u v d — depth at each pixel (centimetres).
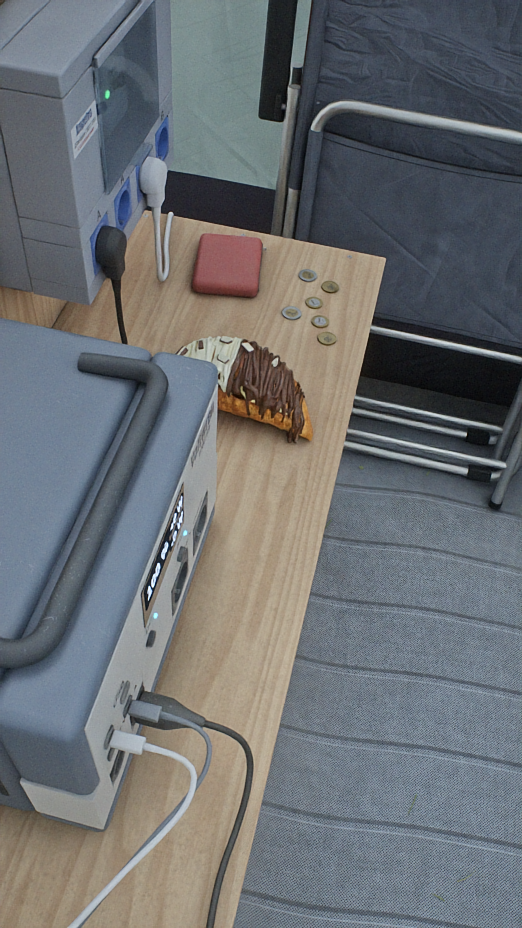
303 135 130.0
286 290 111.2
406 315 147.0
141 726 70.3
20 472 60.0
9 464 60.3
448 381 184.6
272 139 149.0
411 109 126.0
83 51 69.6
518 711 140.7
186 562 74.8
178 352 92.9
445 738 136.7
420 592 154.2
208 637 78.3
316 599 151.8
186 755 71.1
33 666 50.7
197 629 78.7
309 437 93.7
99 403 64.7
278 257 115.6
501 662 146.3
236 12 132.6
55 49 68.8
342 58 123.1
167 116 97.4
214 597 81.0
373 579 155.3
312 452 93.6
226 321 106.5
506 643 148.8
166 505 60.0
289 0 118.7
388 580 155.4
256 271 109.7
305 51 128.1
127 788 69.0
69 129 70.4
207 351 91.9
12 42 69.1
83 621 52.9
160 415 64.4
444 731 137.5
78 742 49.8
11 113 70.0
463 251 135.7
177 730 72.4
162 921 62.9
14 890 63.6
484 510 167.4
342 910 119.5
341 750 134.4
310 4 129.2
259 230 165.2
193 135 152.0
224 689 75.1
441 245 135.8
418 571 157.1
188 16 134.8
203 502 76.9
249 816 68.3
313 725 136.8
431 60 121.1
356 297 111.3
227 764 70.9
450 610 152.2
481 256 135.6
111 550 56.3
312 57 122.7
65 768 52.8
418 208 132.1
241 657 77.2
